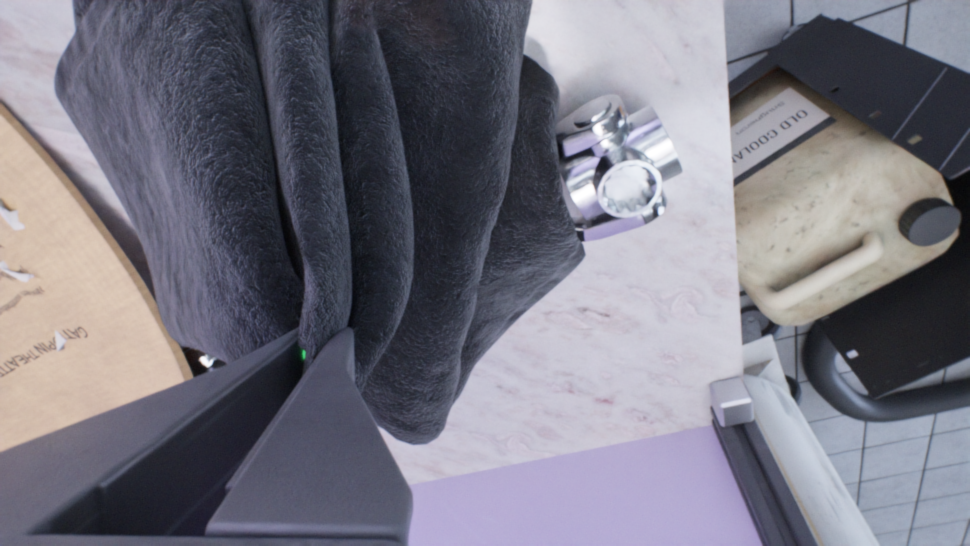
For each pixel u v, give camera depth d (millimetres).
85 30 167
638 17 201
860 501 1957
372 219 150
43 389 306
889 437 1742
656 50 207
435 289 204
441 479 369
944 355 767
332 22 156
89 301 256
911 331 816
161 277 191
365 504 62
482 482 357
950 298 807
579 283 273
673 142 229
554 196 199
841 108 807
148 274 268
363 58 151
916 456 1803
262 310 134
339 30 151
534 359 304
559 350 300
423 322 209
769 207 782
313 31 143
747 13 1005
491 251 220
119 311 252
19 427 327
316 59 142
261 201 137
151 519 74
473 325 263
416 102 185
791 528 263
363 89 152
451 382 229
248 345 139
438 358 217
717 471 315
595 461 344
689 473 319
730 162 235
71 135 226
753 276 829
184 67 140
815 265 810
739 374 312
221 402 91
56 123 223
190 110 139
